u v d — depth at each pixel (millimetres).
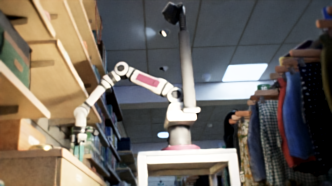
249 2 3670
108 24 3939
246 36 4340
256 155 1706
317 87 1309
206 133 8302
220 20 3969
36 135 1309
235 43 4495
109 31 4080
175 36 4255
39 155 1113
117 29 4046
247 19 3976
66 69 1468
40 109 1030
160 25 4006
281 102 1441
